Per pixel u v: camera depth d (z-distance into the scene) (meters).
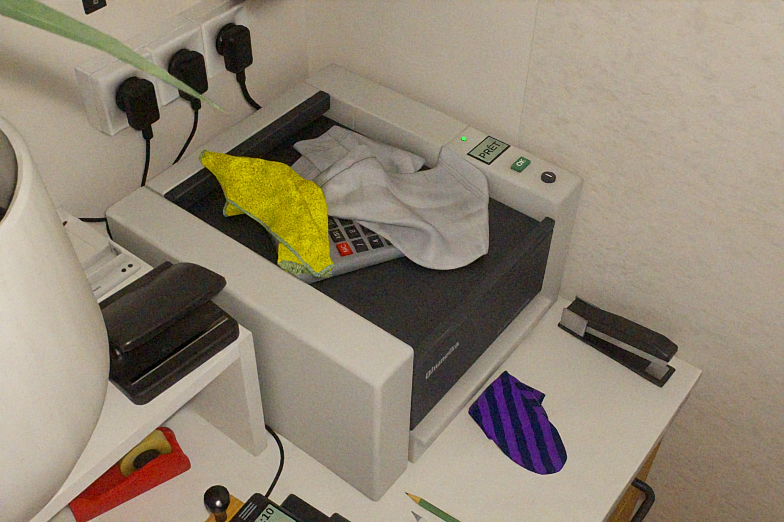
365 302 0.872
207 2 0.966
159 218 0.902
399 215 0.908
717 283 0.950
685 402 1.081
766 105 0.803
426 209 0.968
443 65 1.021
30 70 0.834
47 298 0.567
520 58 0.947
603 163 0.955
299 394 0.862
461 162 0.985
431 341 0.824
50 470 0.611
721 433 1.072
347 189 0.936
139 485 0.890
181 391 0.767
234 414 0.906
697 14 0.796
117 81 0.876
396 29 1.036
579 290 1.087
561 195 0.939
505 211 0.972
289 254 0.863
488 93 1.002
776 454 1.035
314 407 0.857
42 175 0.901
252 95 1.108
